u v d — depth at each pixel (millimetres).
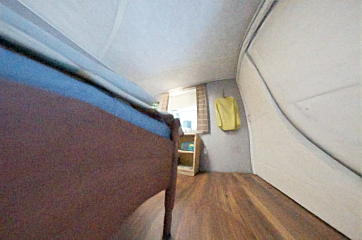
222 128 1483
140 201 212
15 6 1096
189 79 2118
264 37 786
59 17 1118
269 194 663
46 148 103
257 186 729
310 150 525
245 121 1364
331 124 493
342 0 525
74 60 225
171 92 2525
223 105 1606
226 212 431
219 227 366
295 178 627
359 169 482
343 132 481
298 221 538
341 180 495
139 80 2230
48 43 209
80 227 128
